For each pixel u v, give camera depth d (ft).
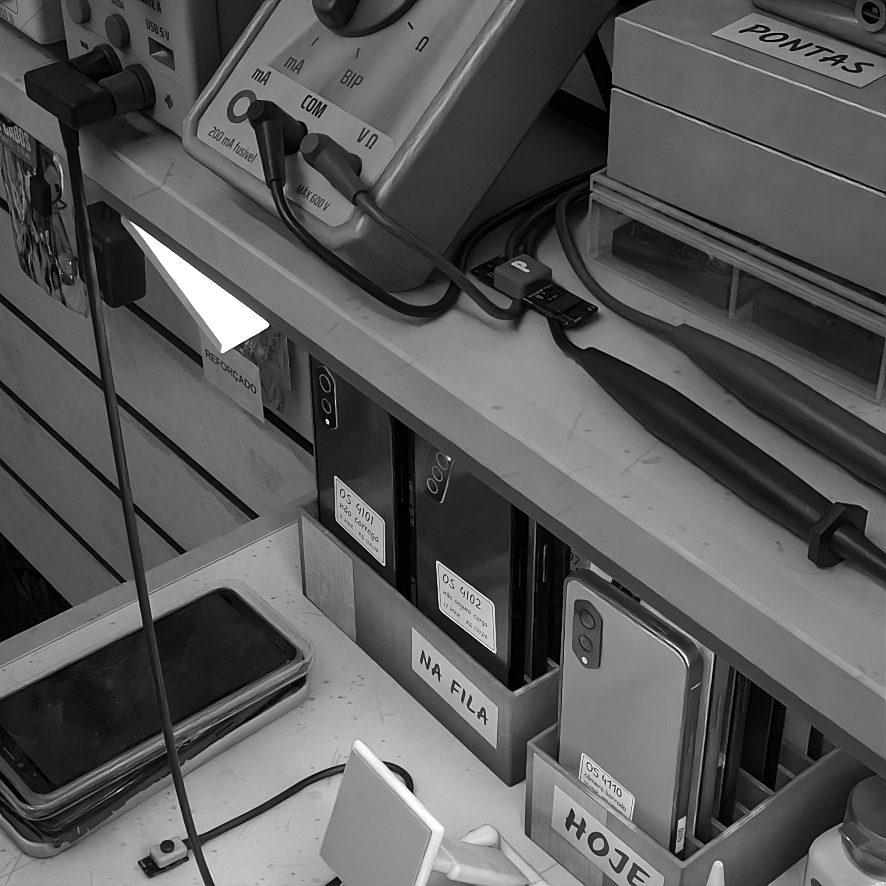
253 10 1.812
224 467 4.262
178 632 3.165
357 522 3.151
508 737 2.949
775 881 2.859
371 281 1.691
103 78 1.904
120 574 5.097
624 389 1.501
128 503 2.177
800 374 1.567
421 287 1.682
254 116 1.627
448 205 1.636
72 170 1.914
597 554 1.534
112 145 1.907
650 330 1.623
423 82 1.608
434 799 2.998
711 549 1.383
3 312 5.023
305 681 3.191
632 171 1.631
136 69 1.866
